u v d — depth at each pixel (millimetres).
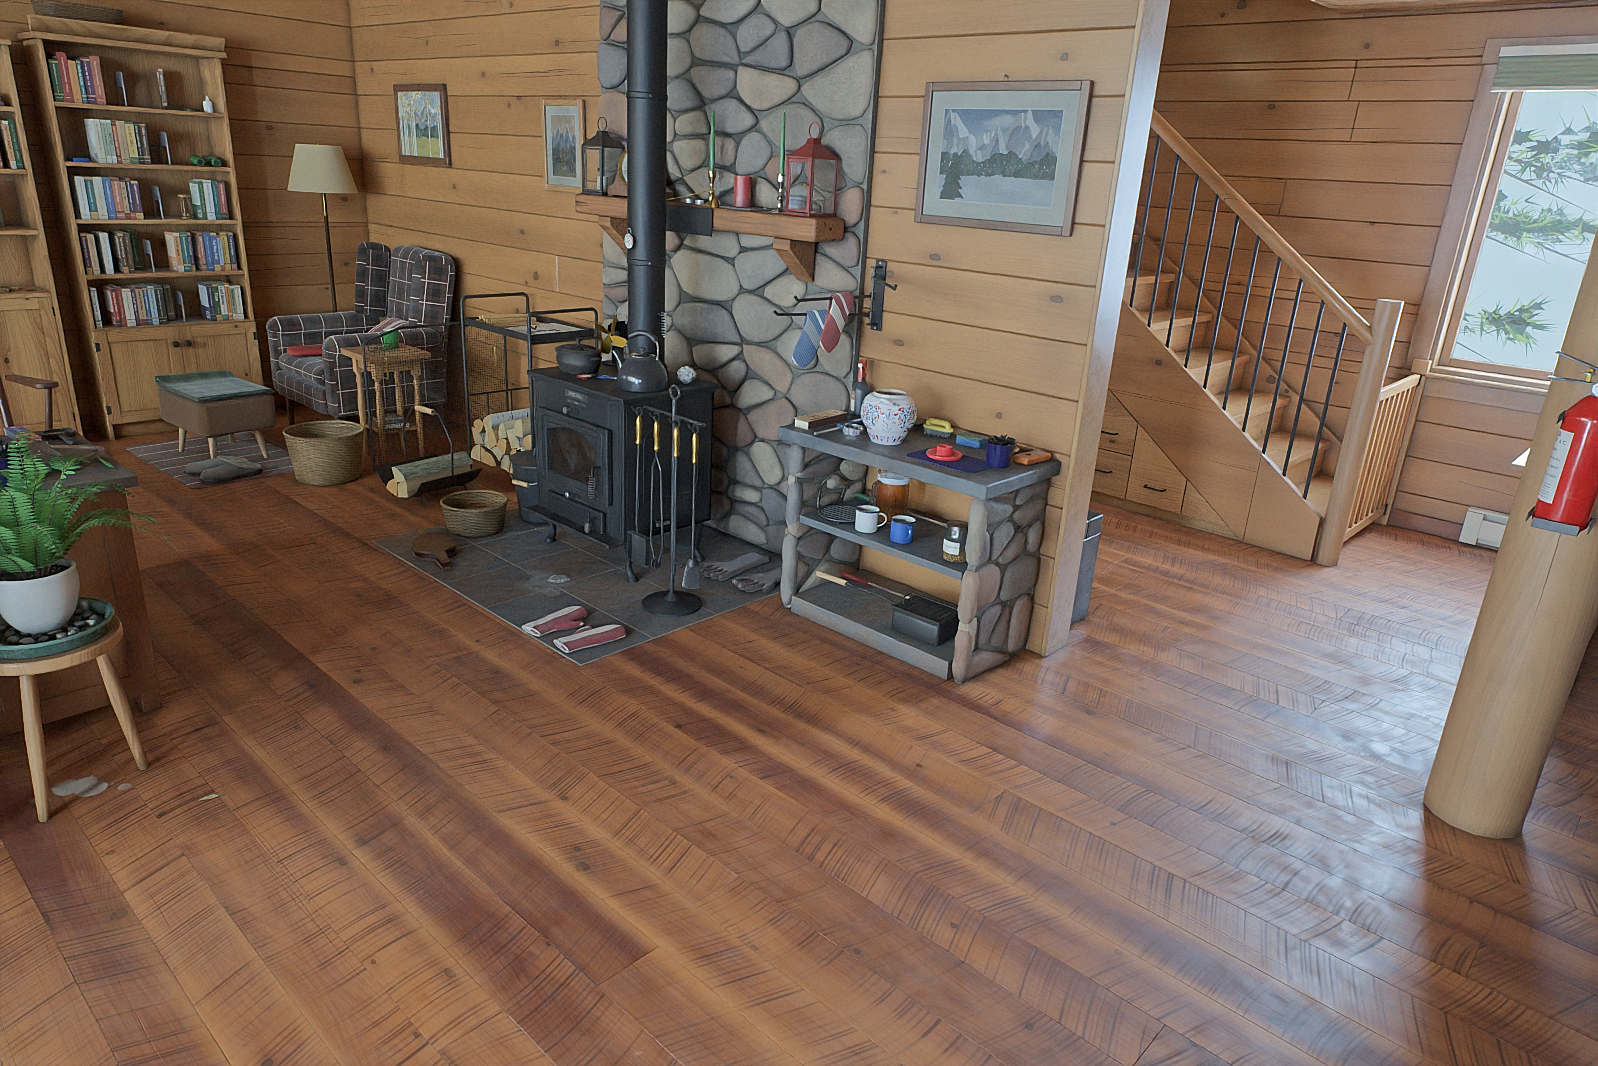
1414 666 3759
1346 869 2613
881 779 2879
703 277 4411
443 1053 1940
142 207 5607
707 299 4448
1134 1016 2115
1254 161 5449
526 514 4660
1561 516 2403
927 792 2831
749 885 2429
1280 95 5300
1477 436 5020
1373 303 5206
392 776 2770
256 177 5982
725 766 2898
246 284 5834
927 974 2193
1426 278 5027
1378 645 3917
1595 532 2486
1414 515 5263
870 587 4006
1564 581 2539
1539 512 2443
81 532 2527
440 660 3402
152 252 5696
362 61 6137
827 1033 2031
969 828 2686
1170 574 4508
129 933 2189
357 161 6368
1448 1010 2183
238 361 5900
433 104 5654
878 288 3832
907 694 3352
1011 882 2491
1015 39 3264
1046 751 3066
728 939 2259
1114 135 3109
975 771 2943
